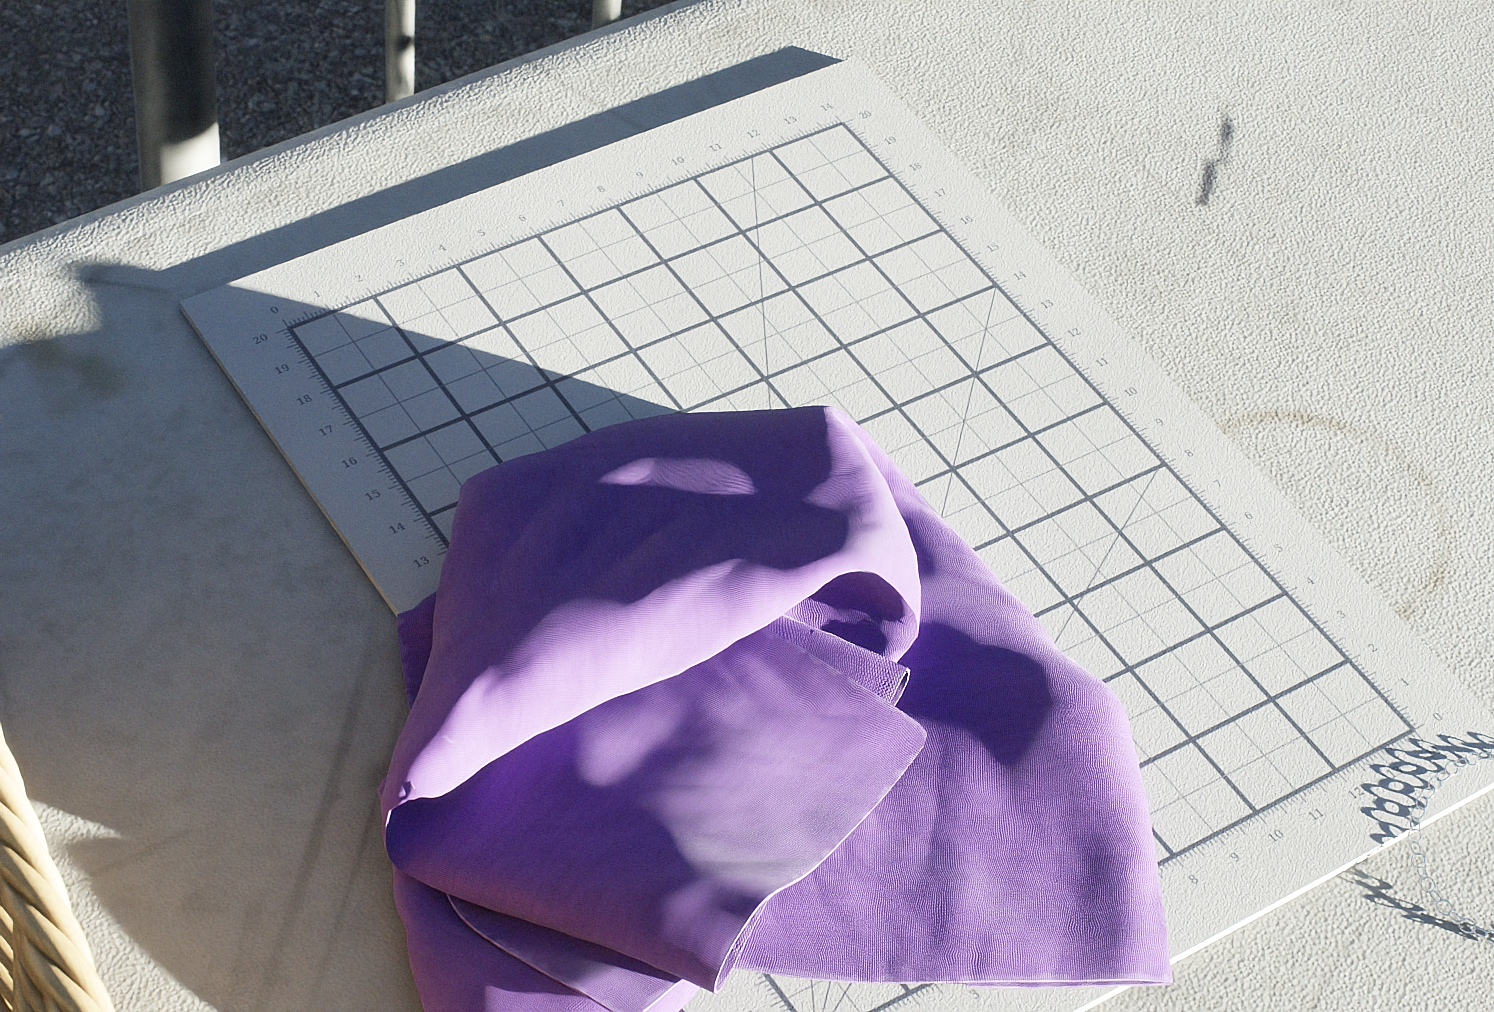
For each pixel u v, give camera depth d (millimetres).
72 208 1913
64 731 725
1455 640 780
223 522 773
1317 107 918
